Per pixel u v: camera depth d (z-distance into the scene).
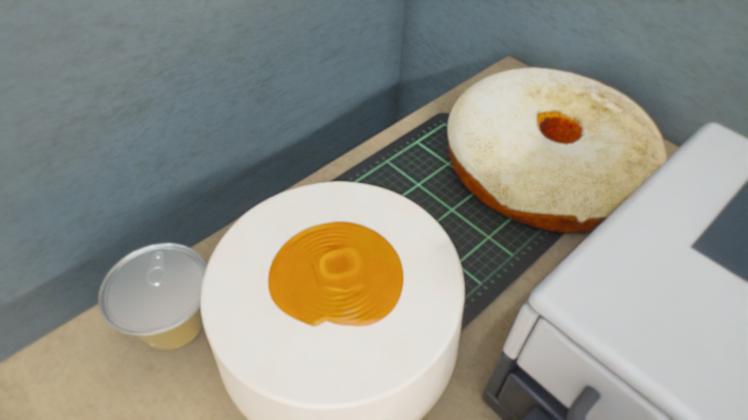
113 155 0.662
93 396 0.432
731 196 0.367
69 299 0.747
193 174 0.773
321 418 0.361
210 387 0.439
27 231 0.640
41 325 0.739
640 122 0.579
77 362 0.451
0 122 0.547
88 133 0.621
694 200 0.364
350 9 0.800
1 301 0.671
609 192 0.517
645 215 0.354
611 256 0.331
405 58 0.949
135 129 0.662
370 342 0.378
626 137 0.559
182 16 0.618
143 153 0.691
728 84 0.574
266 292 0.405
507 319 0.487
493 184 0.540
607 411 0.314
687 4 0.564
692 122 0.625
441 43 0.864
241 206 0.889
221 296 0.403
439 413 0.429
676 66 0.605
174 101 0.678
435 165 0.612
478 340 0.472
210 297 0.402
